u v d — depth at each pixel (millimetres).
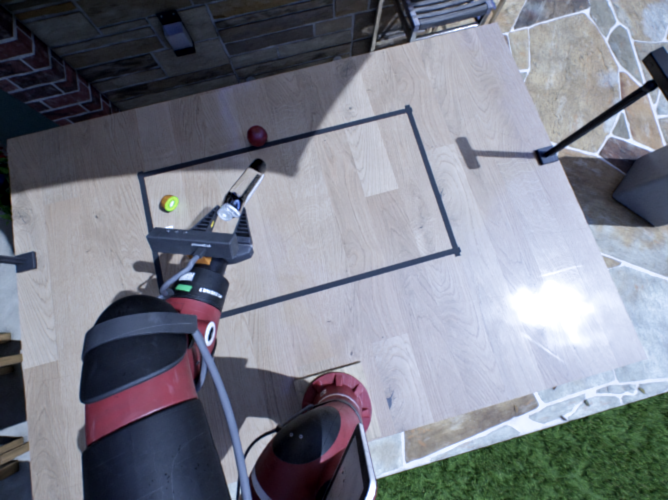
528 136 996
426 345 873
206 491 203
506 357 865
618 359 863
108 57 1487
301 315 891
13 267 1801
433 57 1054
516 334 877
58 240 938
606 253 1799
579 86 2012
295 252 927
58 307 899
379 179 970
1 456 1205
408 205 953
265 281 910
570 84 2015
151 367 233
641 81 2016
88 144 999
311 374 860
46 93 1472
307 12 1528
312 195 961
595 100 1992
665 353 1690
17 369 1692
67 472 816
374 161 982
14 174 980
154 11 1334
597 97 1996
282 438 501
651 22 2104
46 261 926
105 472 191
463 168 976
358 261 920
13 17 1224
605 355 865
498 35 1070
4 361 1326
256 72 1816
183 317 281
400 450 1605
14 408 1654
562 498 1549
